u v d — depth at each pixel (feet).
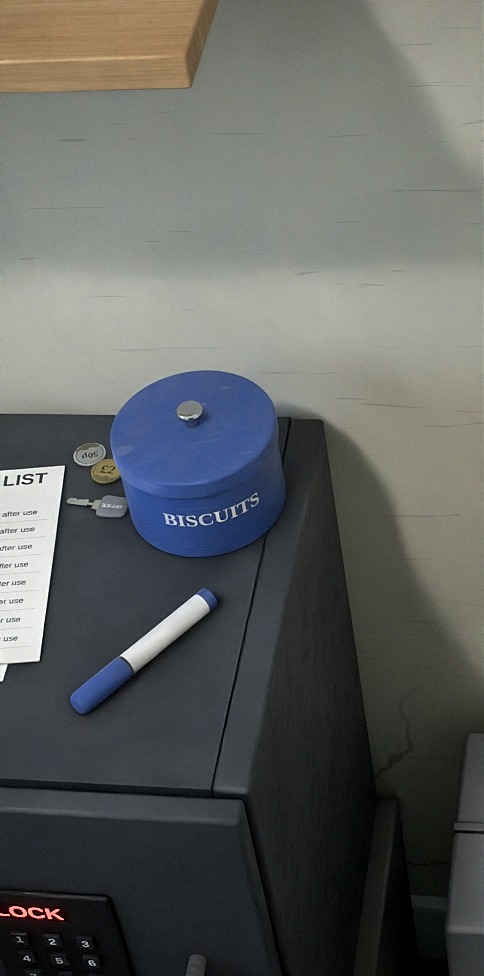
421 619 5.868
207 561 4.921
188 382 5.005
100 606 4.861
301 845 5.044
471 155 4.658
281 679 4.732
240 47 4.554
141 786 4.443
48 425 5.380
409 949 6.795
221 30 4.530
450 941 5.580
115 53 3.579
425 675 6.050
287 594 4.808
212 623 4.768
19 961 4.898
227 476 4.748
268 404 4.904
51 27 3.678
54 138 4.830
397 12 4.418
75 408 5.483
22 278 5.174
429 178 4.726
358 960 6.003
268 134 4.714
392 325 5.073
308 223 4.884
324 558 5.303
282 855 4.790
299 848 5.017
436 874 6.802
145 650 4.667
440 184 4.733
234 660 4.672
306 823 5.110
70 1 3.738
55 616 4.859
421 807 6.540
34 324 5.283
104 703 4.633
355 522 5.619
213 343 5.223
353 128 4.661
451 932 5.549
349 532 5.653
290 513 5.002
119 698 4.637
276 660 4.668
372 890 6.177
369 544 5.674
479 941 5.554
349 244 4.909
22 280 5.179
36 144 4.853
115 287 5.141
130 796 4.441
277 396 5.320
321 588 5.265
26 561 4.995
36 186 4.947
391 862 6.284
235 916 4.617
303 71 4.571
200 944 4.733
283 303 5.083
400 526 5.599
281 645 4.723
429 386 5.202
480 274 4.907
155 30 3.618
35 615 4.855
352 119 4.643
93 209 4.968
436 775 6.401
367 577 5.777
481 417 5.249
